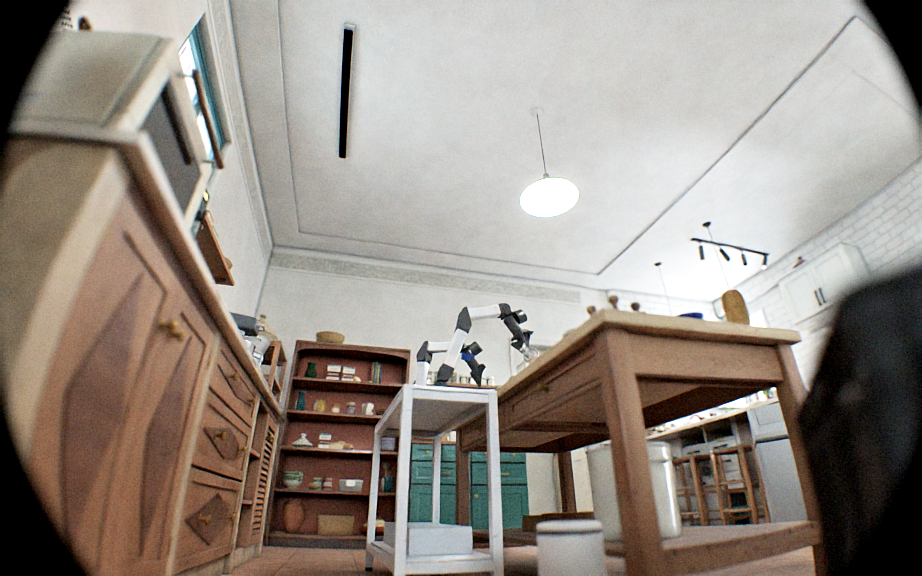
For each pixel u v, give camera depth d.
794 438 1.282
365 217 4.287
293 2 2.400
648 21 2.522
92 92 0.747
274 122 3.181
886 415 0.187
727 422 3.533
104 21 1.249
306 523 3.470
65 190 0.599
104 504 0.715
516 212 4.235
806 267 4.358
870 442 0.212
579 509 4.637
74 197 0.599
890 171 3.574
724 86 2.919
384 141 3.412
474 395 1.736
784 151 3.456
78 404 0.627
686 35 2.590
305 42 2.640
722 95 2.989
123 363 0.778
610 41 2.656
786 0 2.305
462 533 1.590
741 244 4.755
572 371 1.444
